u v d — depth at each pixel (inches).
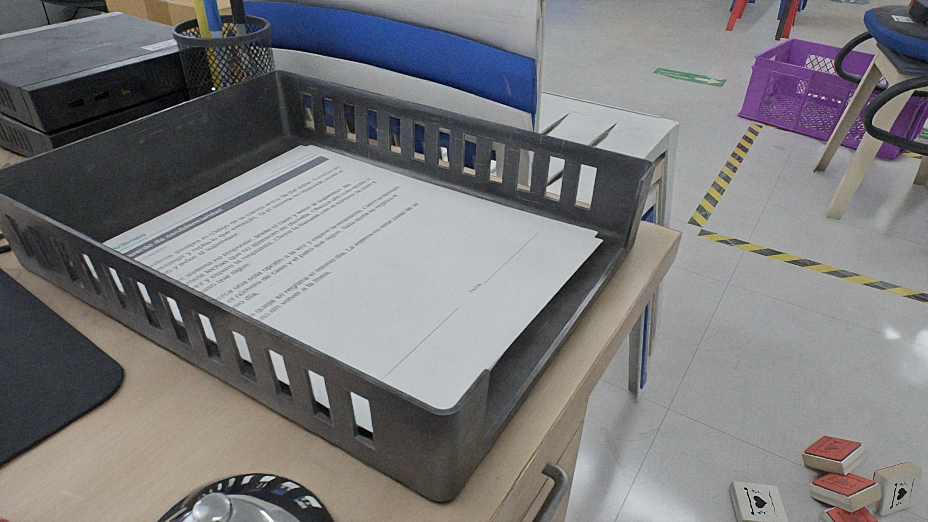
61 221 16.63
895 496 42.22
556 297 15.10
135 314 13.38
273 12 24.25
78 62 20.78
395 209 18.03
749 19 156.65
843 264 67.82
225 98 20.00
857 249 70.31
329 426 11.14
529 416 12.23
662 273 17.26
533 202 18.35
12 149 21.42
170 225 17.16
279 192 18.80
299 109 21.81
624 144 34.18
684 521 42.28
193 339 12.39
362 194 18.75
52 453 11.37
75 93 19.60
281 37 24.97
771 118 99.11
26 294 15.00
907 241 71.83
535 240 16.71
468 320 13.94
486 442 11.11
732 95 111.09
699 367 54.47
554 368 13.34
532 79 19.89
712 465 46.05
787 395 51.89
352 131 28.21
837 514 41.56
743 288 64.01
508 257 16.03
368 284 15.05
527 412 12.32
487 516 10.44
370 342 13.35
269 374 11.33
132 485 10.85
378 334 13.57
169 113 18.46
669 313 60.53
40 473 11.02
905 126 86.74
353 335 13.53
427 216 17.71
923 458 46.81
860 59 100.12
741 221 75.06
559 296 15.13
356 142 21.07
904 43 63.29
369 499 10.68
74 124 20.14
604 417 49.69
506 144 17.94
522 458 11.42
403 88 22.37
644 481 44.84
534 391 12.78
